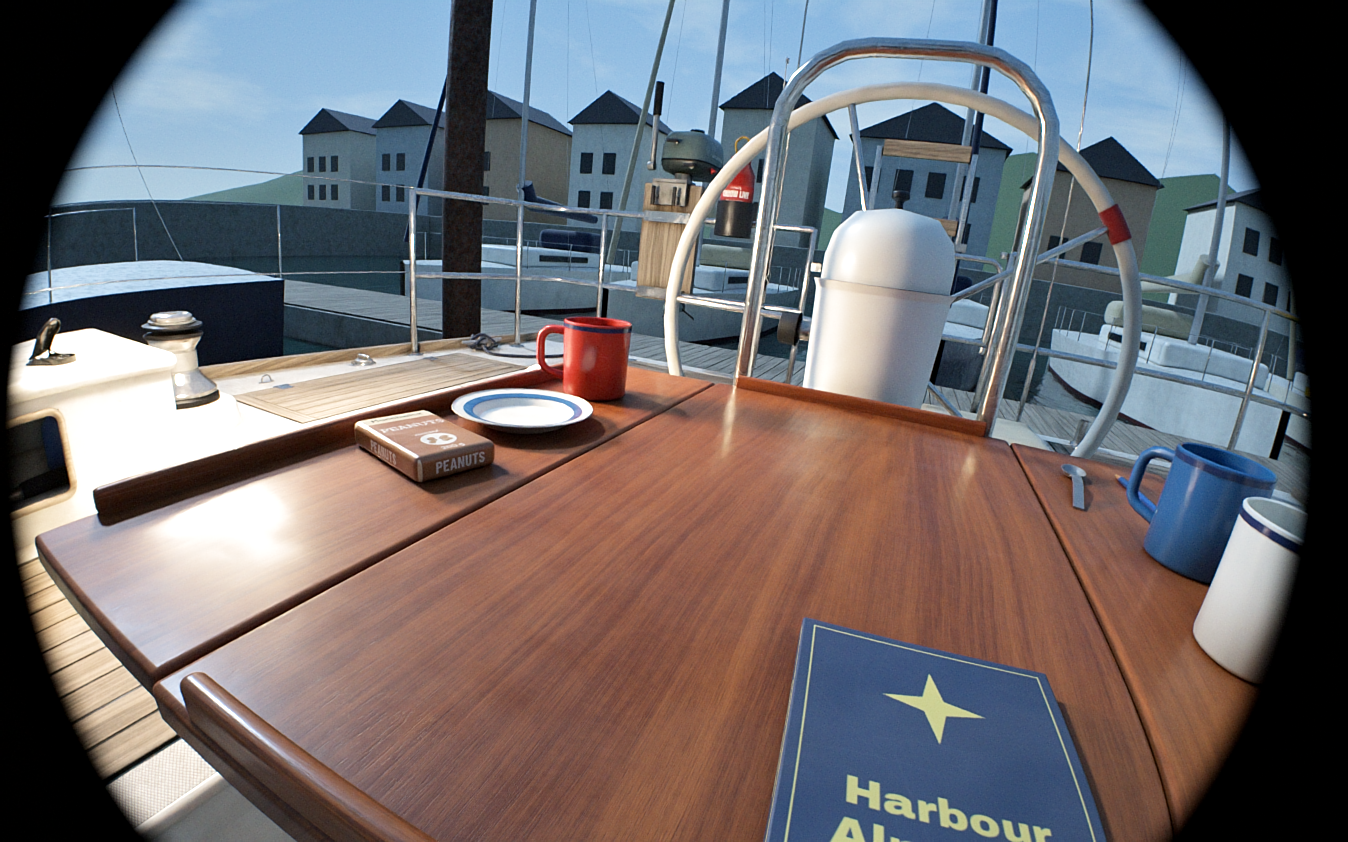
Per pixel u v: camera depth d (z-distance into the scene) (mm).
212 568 281
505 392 620
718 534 384
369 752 193
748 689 247
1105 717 239
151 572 268
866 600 324
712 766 206
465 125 5191
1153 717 238
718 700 239
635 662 257
